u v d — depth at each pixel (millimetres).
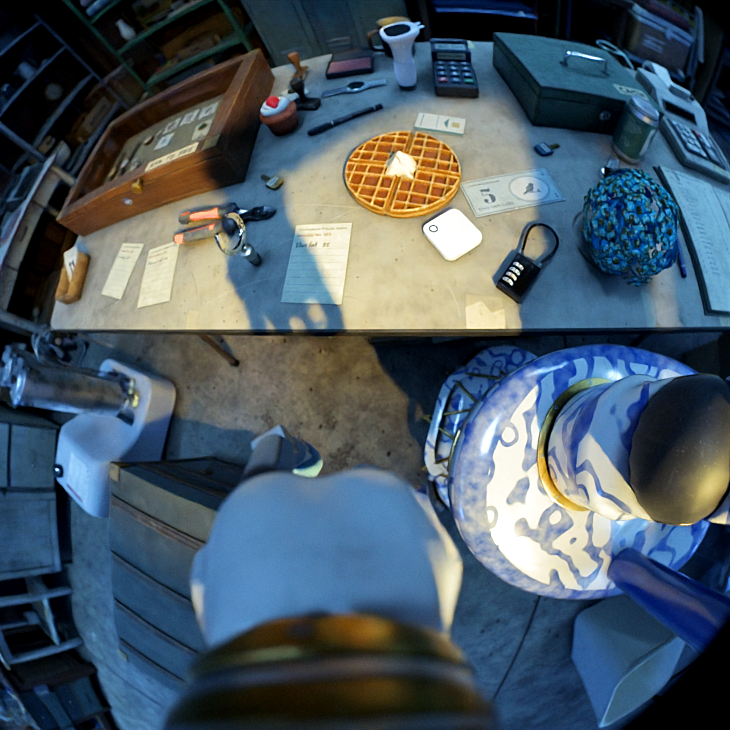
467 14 1294
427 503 124
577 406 232
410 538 63
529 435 279
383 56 551
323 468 1046
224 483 818
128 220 639
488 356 746
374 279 395
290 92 586
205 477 840
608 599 458
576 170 335
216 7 1394
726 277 173
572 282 305
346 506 73
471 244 355
